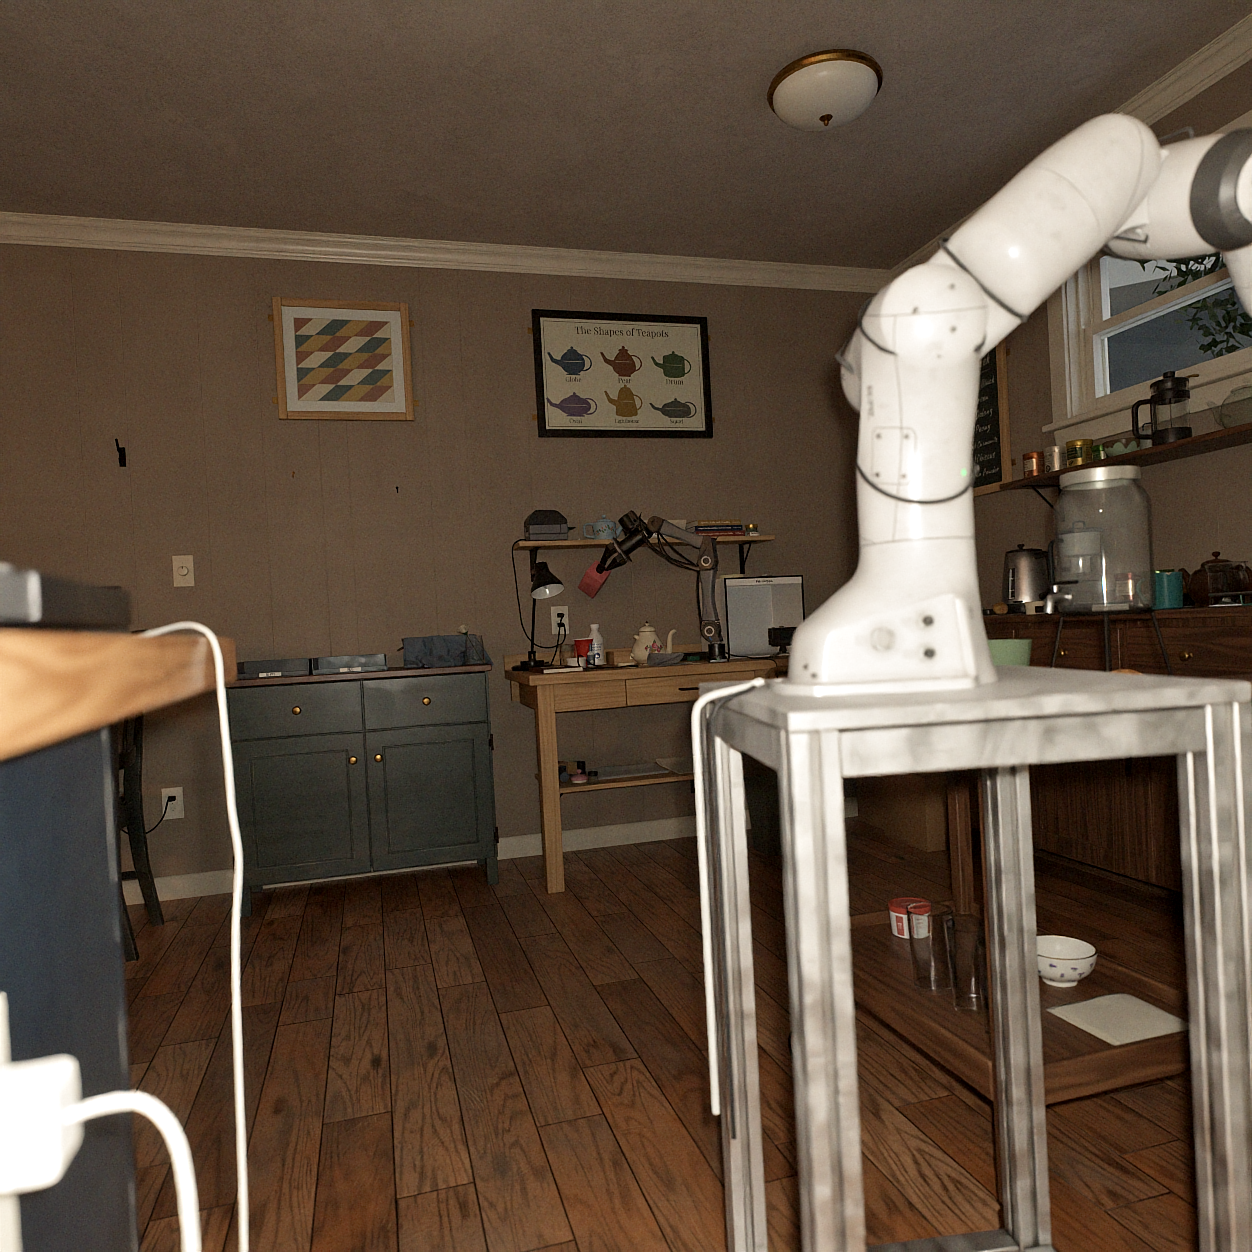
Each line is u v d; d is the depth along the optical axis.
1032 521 3.405
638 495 3.840
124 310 3.304
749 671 3.368
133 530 3.308
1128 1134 1.550
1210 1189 0.768
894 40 2.469
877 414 0.862
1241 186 0.823
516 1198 1.463
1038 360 3.331
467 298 3.646
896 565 0.868
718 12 2.318
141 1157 1.640
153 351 3.329
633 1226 1.380
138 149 2.808
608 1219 1.400
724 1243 1.332
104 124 2.666
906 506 0.865
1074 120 2.928
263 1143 1.665
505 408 3.686
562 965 2.469
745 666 3.322
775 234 3.676
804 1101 0.717
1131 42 2.534
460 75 2.522
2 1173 0.318
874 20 2.381
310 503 3.477
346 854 3.135
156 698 0.536
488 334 3.668
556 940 2.670
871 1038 1.950
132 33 2.280
